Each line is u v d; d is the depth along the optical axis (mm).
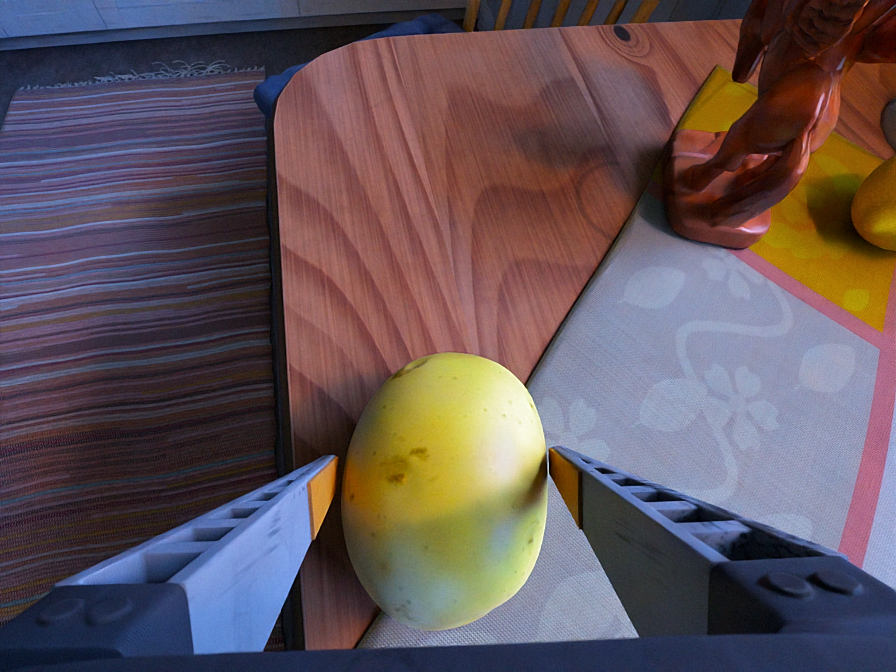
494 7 1492
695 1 678
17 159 1240
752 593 53
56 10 1365
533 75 306
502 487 122
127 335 1021
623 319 221
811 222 258
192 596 61
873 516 185
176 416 945
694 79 315
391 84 294
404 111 282
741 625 53
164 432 929
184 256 1124
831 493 189
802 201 265
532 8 724
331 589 164
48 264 1094
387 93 289
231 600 72
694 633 63
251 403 966
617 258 238
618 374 208
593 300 225
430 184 256
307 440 188
